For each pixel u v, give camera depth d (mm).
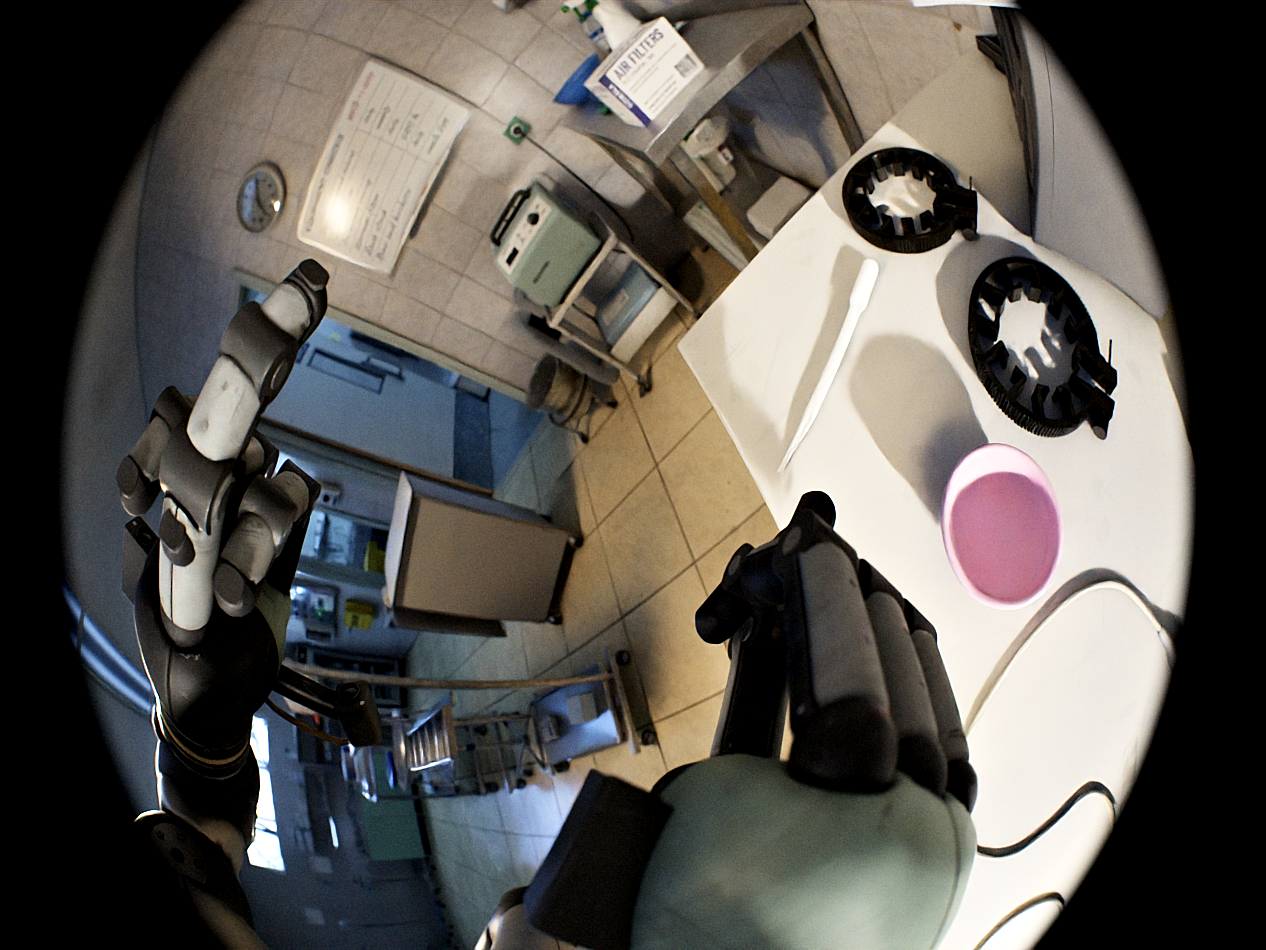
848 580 66
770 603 100
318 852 2006
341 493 1978
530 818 1659
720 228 1188
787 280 244
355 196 927
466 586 1434
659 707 1265
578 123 819
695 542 1324
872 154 179
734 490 1249
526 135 1060
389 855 2452
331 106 611
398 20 490
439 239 1245
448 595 1382
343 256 1073
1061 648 70
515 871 1656
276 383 64
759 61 358
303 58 374
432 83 758
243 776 68
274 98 412
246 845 52
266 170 593
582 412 1818
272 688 86
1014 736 79
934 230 145
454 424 2796
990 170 108
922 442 158
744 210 1116
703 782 55
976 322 129
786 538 88
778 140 847
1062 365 85
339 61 488
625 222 1475
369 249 1115
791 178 1013
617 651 1407
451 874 2385
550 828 1523
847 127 477
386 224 1079
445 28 605
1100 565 57
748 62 360
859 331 197
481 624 1634
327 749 2897
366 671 3922
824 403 210
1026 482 94
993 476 114
